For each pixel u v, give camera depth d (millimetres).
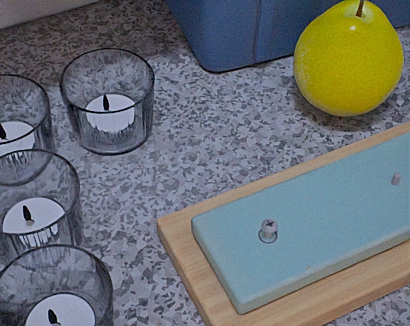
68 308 384
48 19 570
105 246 428
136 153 478
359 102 463
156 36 558
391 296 409
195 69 534
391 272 399
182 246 408
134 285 411
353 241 393
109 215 443
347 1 464
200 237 397
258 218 403
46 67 532
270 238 394
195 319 397
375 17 456
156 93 516
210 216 403
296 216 404
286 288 379
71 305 385
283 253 387
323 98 468
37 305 384
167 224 418
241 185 461
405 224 402
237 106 509
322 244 392
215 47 506
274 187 418
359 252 391
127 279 413
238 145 484
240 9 483
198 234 398
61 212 426
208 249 390
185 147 482
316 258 386
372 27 448
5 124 473
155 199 452
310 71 464
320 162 452
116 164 471
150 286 411
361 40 444
